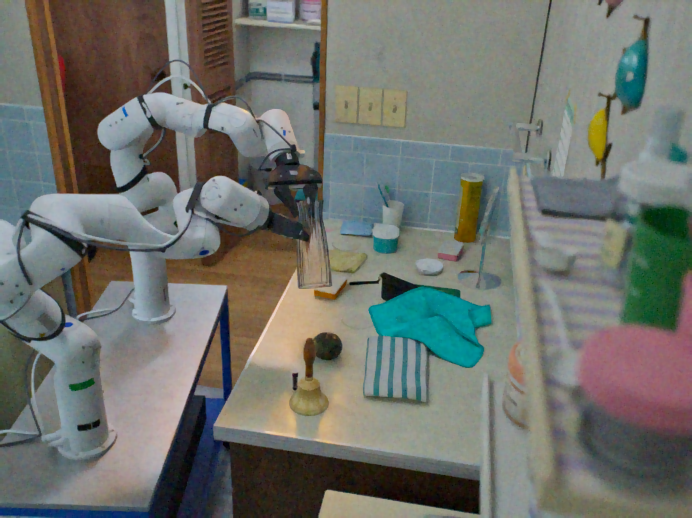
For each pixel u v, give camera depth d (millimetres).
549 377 454
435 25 1984
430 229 2259
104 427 1564
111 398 1730
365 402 1458
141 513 1436
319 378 1526
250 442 1377
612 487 369
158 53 3616
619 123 922
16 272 1166
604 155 968
